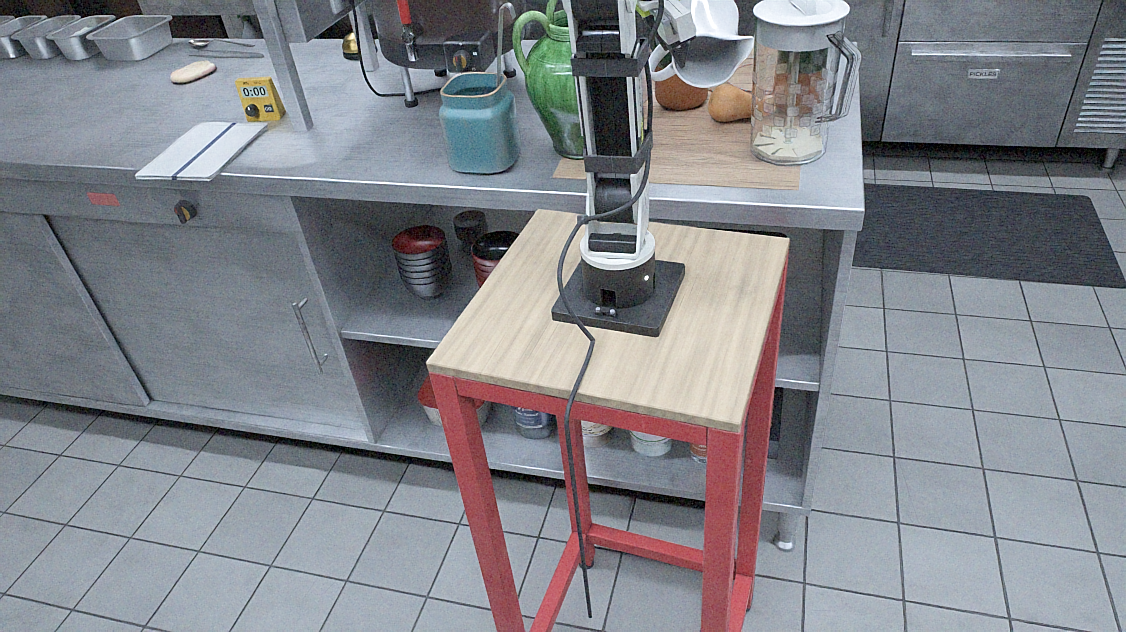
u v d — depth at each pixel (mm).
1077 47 2579
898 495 1862
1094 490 1825
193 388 2004
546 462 1806
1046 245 2565
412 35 1423
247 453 2156
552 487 1971
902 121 2873
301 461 2115
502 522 1901
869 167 3062
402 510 1956
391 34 1500
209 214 1559
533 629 1528
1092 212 2687
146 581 1859
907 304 2402
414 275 1675
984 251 2569
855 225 1204
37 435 2286
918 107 2828
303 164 1471
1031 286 2417
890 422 2040
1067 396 2057
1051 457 1909
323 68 1861
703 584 1059
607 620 1679
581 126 900
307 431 1944
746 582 1567
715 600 1072
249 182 1466
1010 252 2553
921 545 1753
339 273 1667
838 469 1937
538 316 1027
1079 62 2605
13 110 1824
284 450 2152
